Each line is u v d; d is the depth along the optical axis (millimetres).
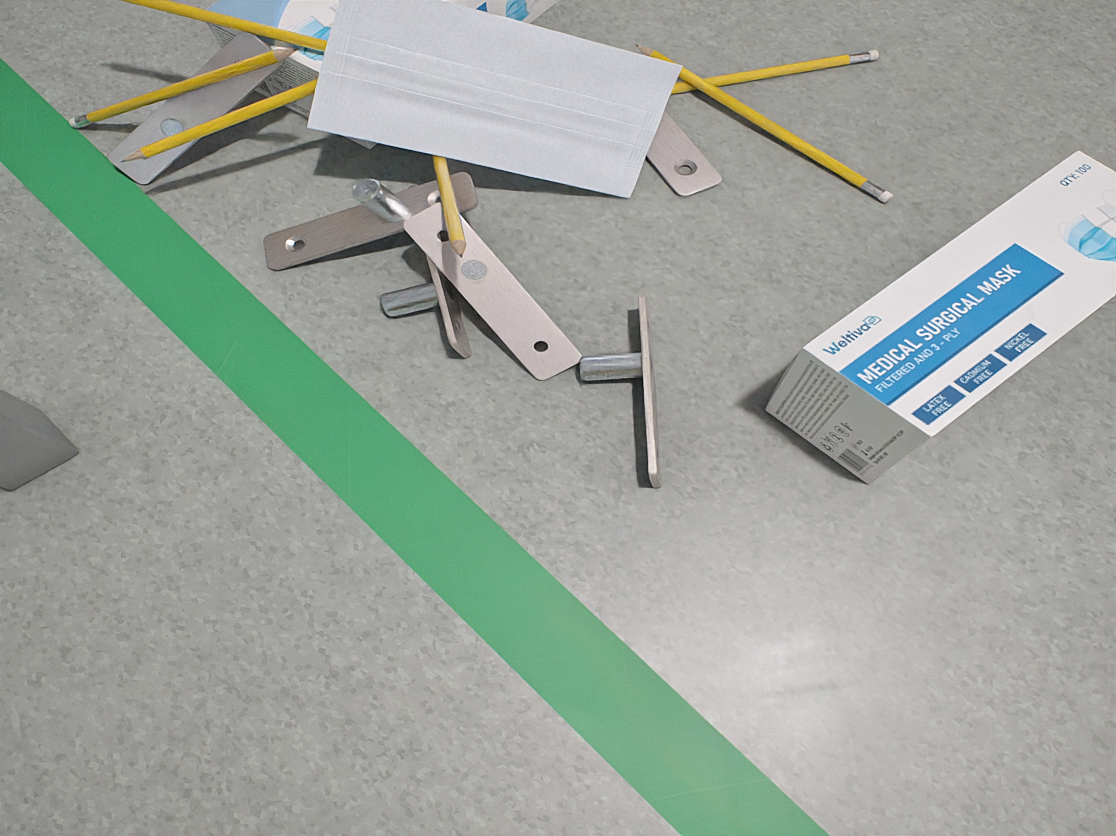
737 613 483
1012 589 486
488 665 475
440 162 544
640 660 474
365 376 537
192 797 453
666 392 531
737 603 485
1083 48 620
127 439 524
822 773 454
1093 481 508
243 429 525
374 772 457
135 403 532
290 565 496
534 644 478
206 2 645
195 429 526
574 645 478
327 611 486
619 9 638
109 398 533
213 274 562
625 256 565
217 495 511
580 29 632
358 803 451
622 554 496
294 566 496
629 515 504
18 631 484
